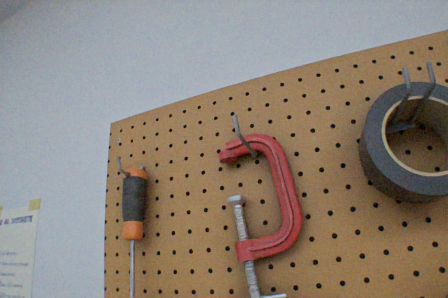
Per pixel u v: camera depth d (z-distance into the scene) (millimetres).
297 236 265
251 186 319
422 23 320
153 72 480
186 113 391
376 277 239
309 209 286
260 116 345
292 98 336
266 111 344
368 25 350
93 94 531
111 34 582
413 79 284
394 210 252
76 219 440
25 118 623
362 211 264
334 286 251
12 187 553
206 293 297
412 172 206
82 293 387
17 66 757
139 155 400
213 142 358
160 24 522
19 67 747
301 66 345
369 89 301
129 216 330
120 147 421
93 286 383
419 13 326
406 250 236
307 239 276
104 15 628
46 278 426
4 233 513
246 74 400
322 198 284
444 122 230
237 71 409
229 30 444
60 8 768
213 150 355
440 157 249
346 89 312
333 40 364
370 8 357
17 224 503
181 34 486
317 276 260
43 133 565
